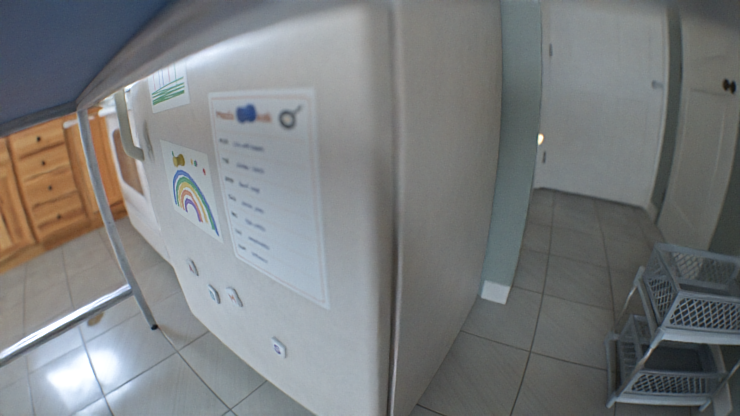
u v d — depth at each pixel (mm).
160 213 741
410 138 335
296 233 375
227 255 531
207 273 642
